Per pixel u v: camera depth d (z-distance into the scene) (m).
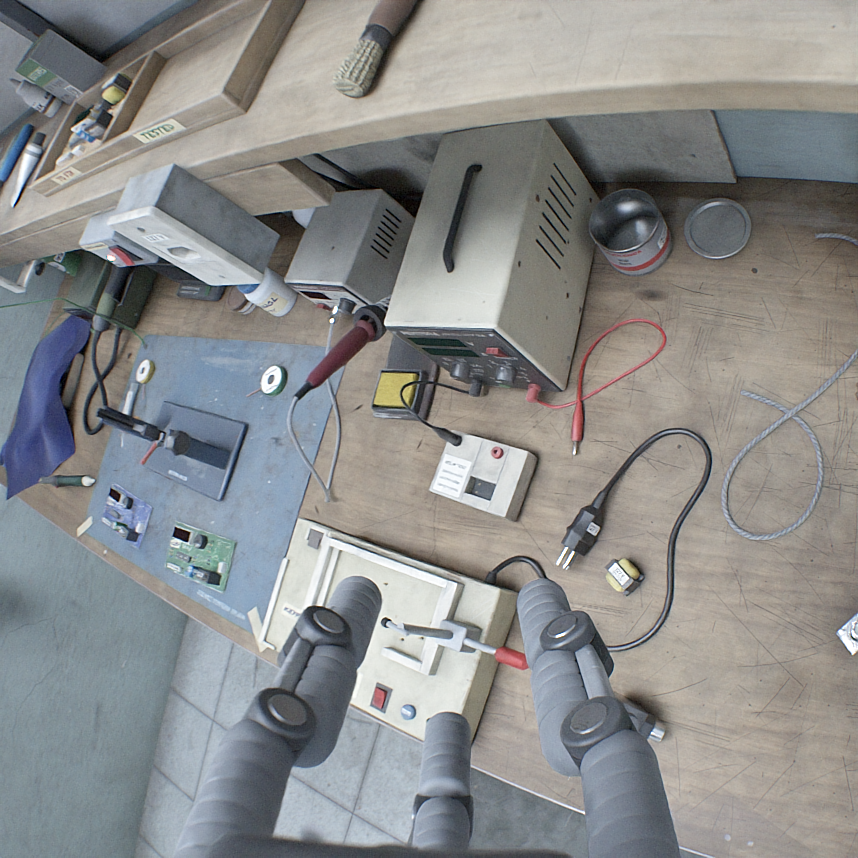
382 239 0.859
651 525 0.632
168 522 1.047
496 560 0.714
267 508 0.924
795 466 0.567
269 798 0.113
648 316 0.694
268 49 0.413
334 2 0.402
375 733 1.719
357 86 0.327
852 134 0.526
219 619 0.922
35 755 1.784
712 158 0.647
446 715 0.221
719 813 0.509
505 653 0.593
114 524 1.092
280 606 0.847
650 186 0.735
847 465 0.538
